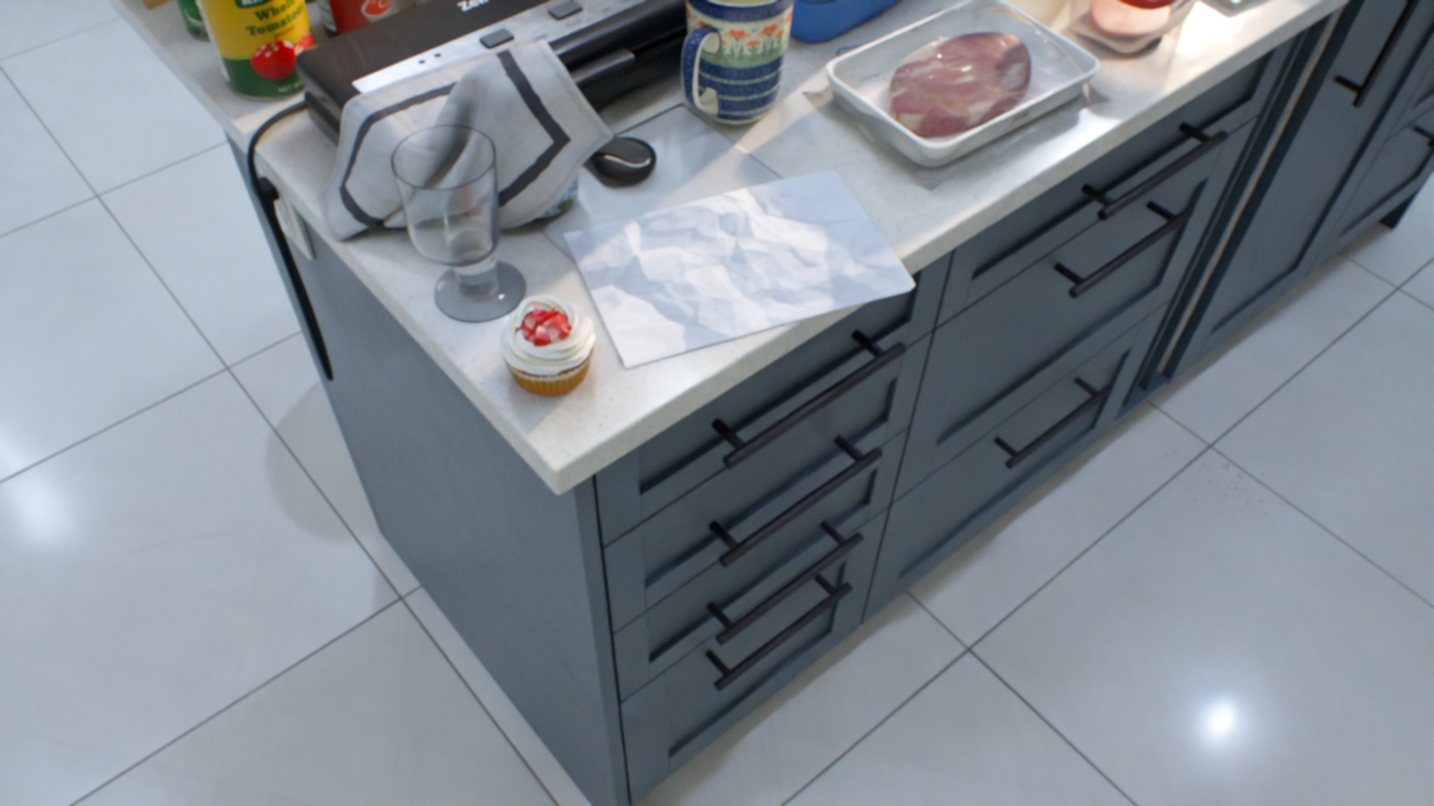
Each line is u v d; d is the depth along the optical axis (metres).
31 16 2.737
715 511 1.070
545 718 1.480
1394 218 2.274
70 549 1.795
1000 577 1.775
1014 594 1.756
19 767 1.573
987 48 1.049
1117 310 1.477
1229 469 1.911
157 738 1.600
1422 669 1.682
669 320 0.863
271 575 1.768
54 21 2.724
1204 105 1.230
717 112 1.001
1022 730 1.618
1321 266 2.222
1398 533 1.833
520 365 0.792
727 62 0.957
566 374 0.796
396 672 1.666
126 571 1.771
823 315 0.884
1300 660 1.690
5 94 2.540
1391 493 1.882
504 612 1.333
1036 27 1.066
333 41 0.957
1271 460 1.924
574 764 1.484
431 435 1.159
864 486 1.283
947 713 1.634
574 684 1.227
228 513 1.840
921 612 1.735
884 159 0.989
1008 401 1.400
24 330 2.090
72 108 2.510
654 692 1.238
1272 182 1.544
